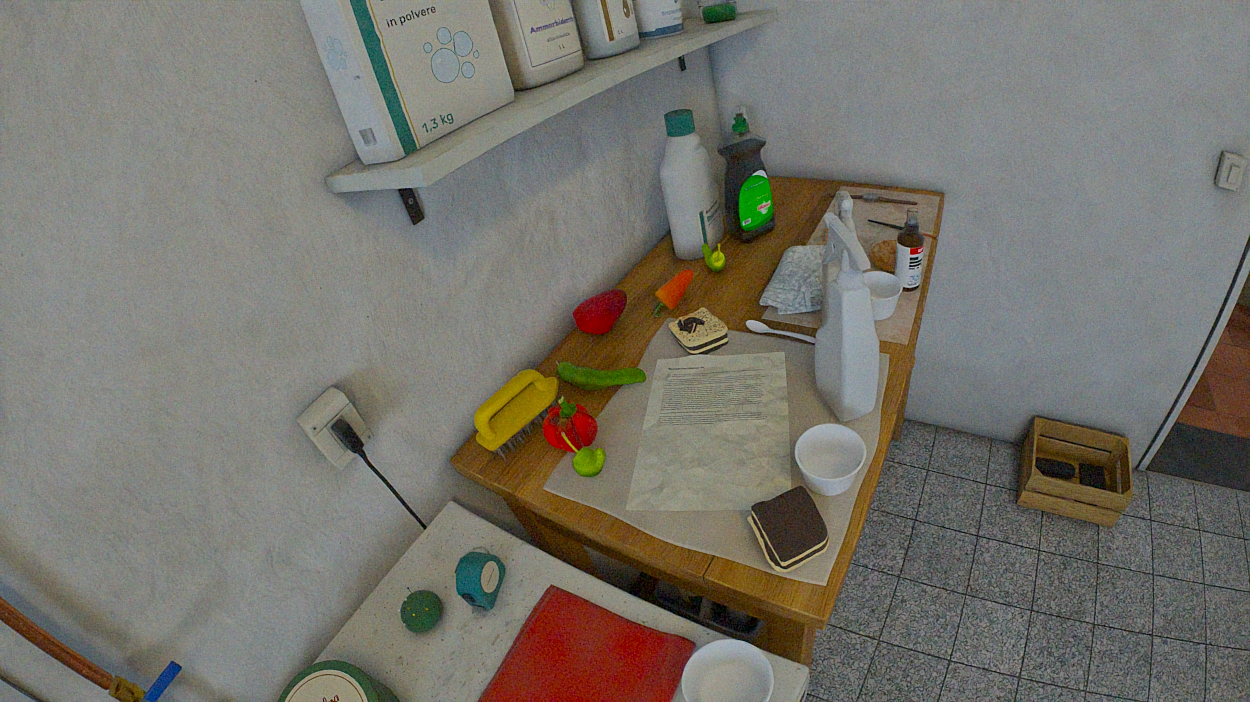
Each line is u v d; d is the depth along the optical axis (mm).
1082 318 1181
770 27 1152
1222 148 720
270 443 536
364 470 667
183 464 436
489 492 901
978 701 994
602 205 1028
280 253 513
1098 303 1130
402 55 447
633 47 770
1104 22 742
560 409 755
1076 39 802
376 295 643
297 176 509
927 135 1134
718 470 687
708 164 1045
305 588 591
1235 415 1317
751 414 753
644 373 839
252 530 519
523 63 616
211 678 454
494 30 535
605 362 907
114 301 349
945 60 996
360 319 628
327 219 557
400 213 649
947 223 1251
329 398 580
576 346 958
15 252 245
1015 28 864
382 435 687
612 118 995
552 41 622
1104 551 1173
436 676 523
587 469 696
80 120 275
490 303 827
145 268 375
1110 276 1070
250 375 504
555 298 963
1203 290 923
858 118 1199
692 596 1152
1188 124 748
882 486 1560
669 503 660
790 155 1362
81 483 326
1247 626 806
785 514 555
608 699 482
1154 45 702
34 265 266
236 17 384
